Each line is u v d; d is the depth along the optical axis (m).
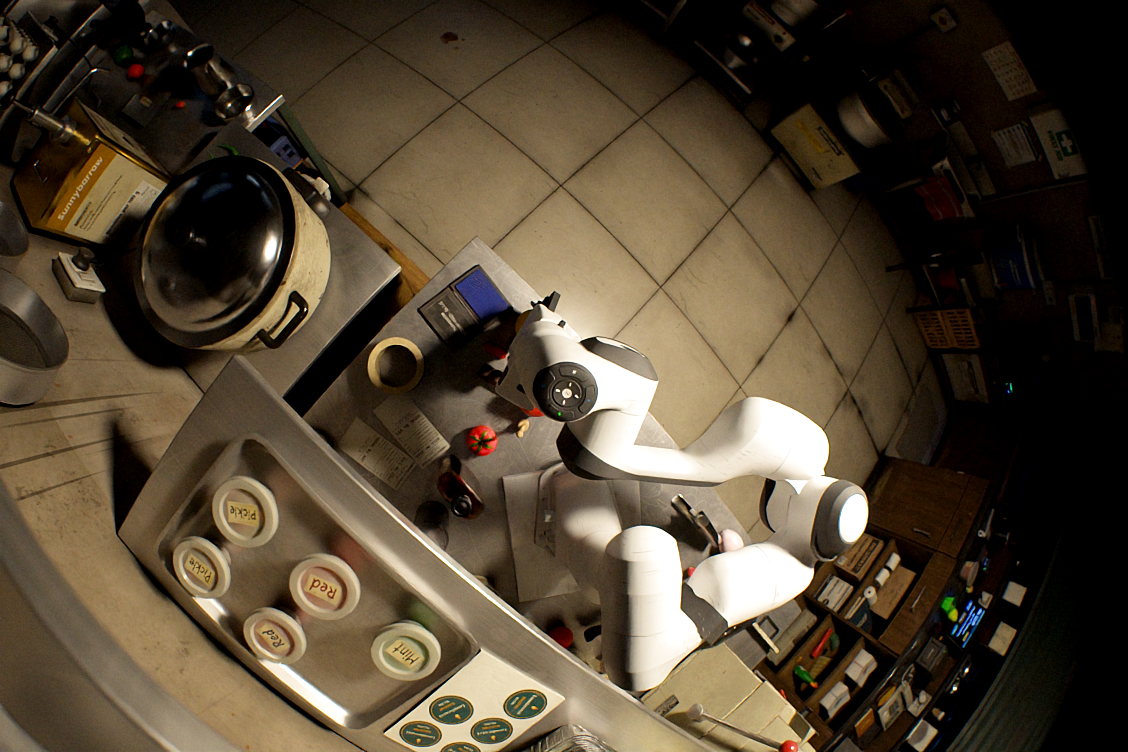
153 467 0.509
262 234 0.545
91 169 0.531
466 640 0.376
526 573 0.861
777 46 1.176
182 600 0.374
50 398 0.387
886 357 1.772
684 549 0.888
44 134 0.461
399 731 0.393
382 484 0.846
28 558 0.075
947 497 1.197
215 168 0.537
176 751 0.074
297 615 0.378
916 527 1.306
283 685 0.367
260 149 0.749
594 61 1.571
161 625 0.334
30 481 0.289
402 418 0.833
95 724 0.071
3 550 0.068
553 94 1.586
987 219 0.909
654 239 1.666
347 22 1.499
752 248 1.684
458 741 0.398
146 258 0.534
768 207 1.668
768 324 1.721
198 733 0.085
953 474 1.219
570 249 1.659
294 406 1.205
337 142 1.575
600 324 1.692
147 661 0.284
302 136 1.020
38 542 0.083
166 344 0.780
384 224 1.621
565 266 1.665
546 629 0.892
